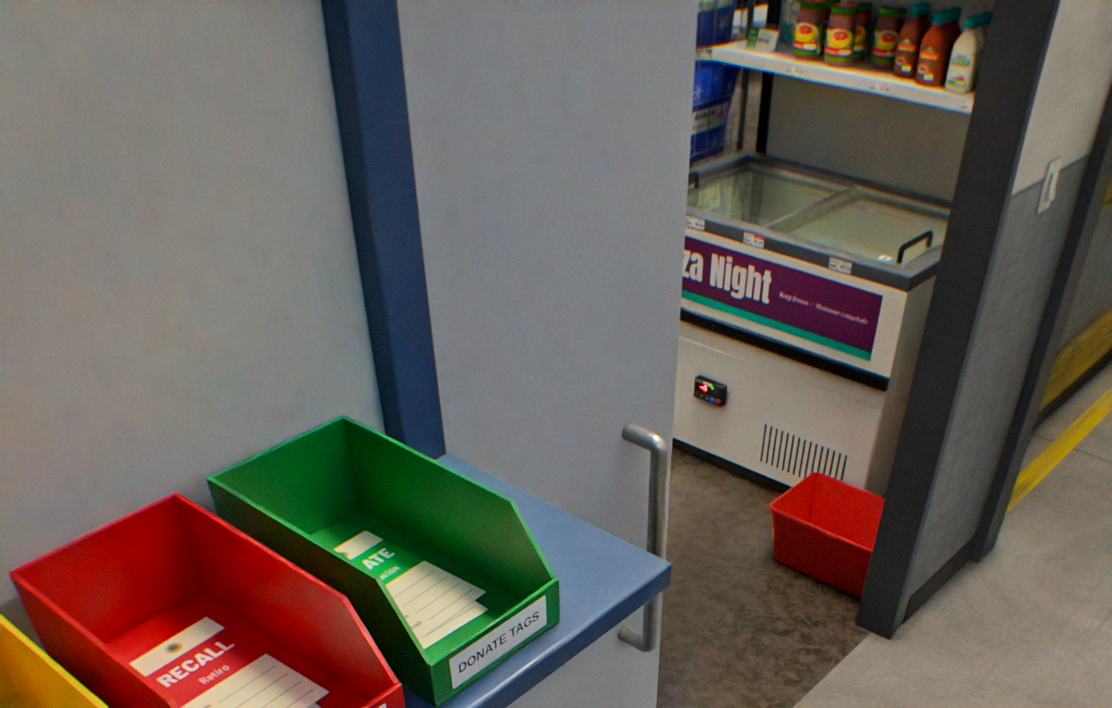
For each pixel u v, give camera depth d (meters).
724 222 3.101
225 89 0.546
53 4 0.470
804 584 3.180
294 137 0.591
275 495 0.656
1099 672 2.900
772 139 3.672
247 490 0.637
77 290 0.536
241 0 0.530
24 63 0.471
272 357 0.651
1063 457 3.761
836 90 3.425
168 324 0.586
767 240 3.034
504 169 0.987
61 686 0.497
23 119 0.479
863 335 2.998
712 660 2.913
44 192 0.501
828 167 3.595
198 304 0.594
